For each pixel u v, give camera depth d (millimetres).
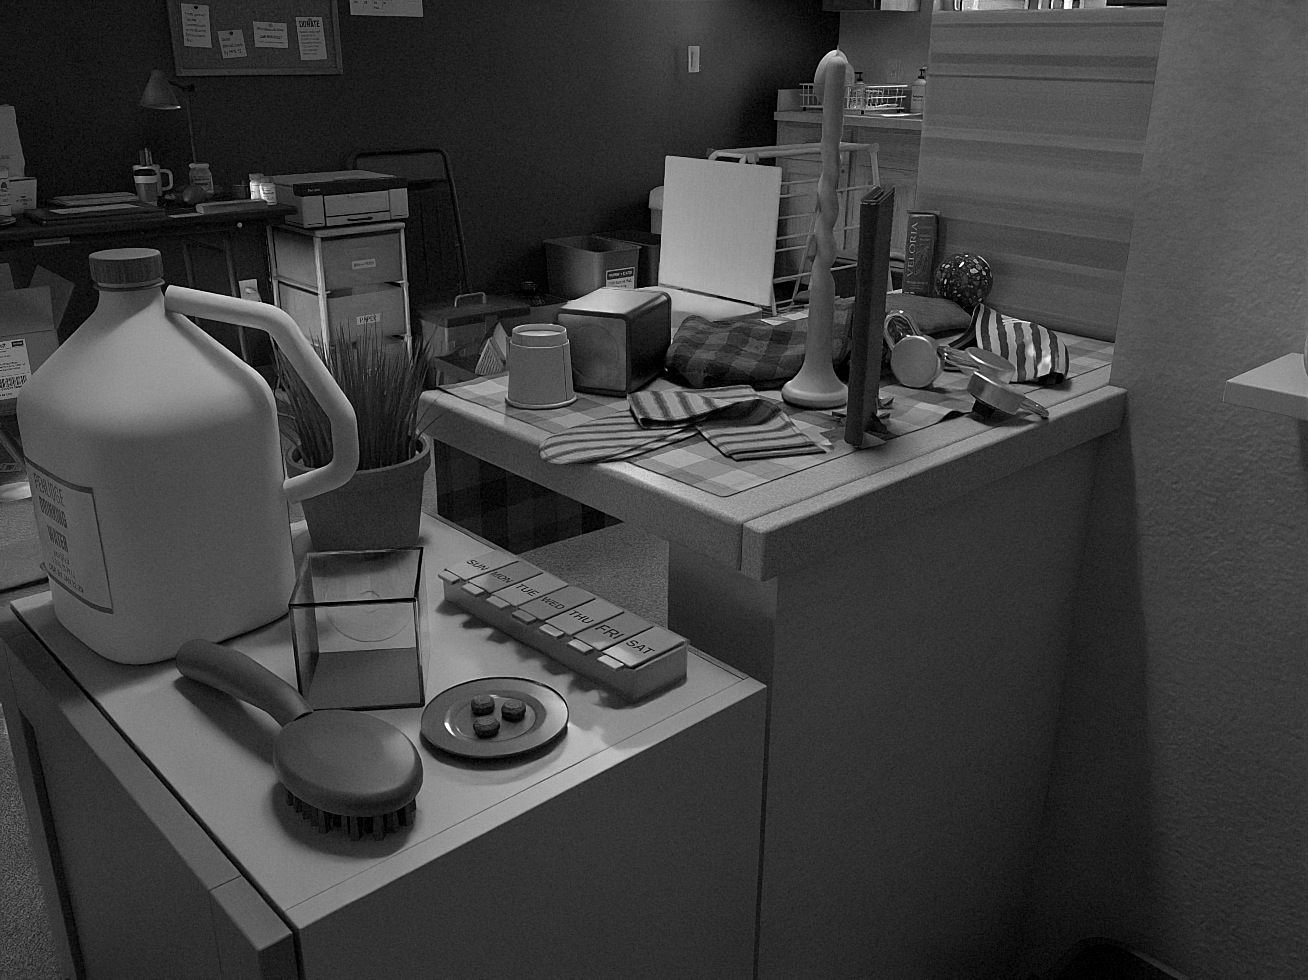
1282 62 907
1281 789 1045
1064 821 1227
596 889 690
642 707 729
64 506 743
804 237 5632
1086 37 1174
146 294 752
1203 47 947
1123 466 1084
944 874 1115
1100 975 1157
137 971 772
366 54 4223
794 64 5769
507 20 4587
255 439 779
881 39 5758
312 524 923
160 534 745
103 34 3616
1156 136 991
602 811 675
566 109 4896
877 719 947
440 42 4413
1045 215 1253
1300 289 936
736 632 845
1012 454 942
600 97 5001
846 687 900
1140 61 1138
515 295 4838
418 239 4460
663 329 1068
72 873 860
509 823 624
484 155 4680
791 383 1007
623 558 2905
